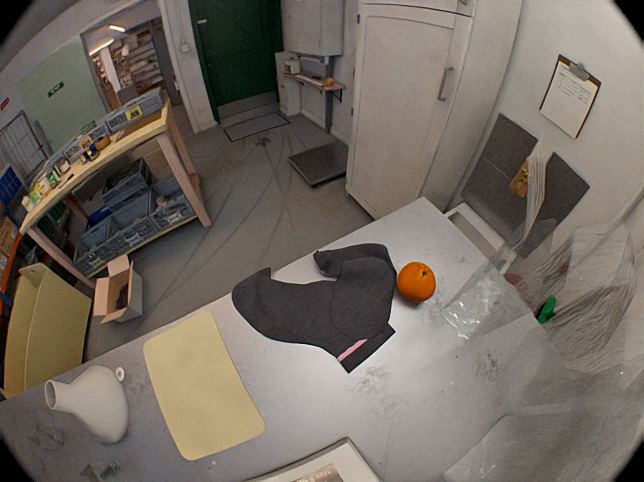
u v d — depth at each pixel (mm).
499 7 320
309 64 2012
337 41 1418
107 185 1235
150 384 221
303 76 2010
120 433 152
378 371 253
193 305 1197
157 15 2638
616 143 278
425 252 360
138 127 894
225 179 1891
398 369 252
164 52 2591
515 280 1039
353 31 1276
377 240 374
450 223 399
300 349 271
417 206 424
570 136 501
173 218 1325
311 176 1743
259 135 2374
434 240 374
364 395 235
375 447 192
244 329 285
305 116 2671
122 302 1080
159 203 1351
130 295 984
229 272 1338
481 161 1036
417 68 666
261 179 1871
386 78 827
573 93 379
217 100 2536
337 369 256
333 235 1508
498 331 269
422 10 467
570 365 293
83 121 1319
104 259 1131
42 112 767
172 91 3316
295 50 1699
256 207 1669
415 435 197
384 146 1084
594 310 332
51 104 825
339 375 251
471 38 422
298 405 228
